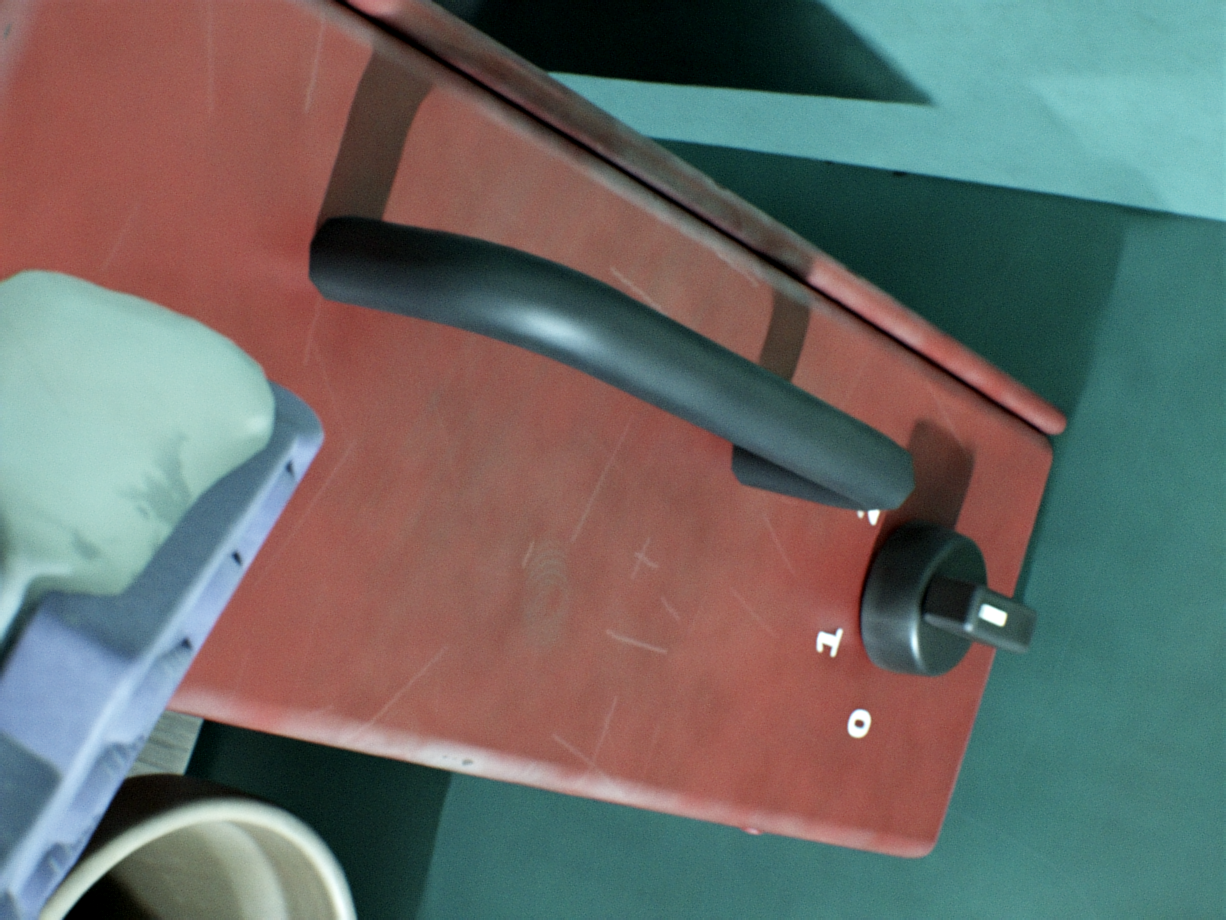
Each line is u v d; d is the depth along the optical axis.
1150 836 0.449
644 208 0.316
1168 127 0.441
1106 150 0.468
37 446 0.066
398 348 0.281
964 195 0.522
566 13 0.505
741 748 0.365
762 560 0.359
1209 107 0.422
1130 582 0.469
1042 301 0.502
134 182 0.241
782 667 0.370
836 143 0.531
